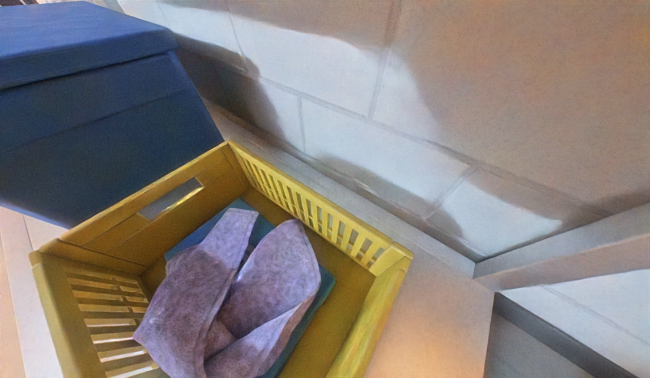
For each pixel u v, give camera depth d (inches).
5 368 16.18
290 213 16.67
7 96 9.93
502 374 16.23
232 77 22.26
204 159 13.21
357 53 11.39
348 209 18.00
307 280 11.21
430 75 9.79
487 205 12.50
